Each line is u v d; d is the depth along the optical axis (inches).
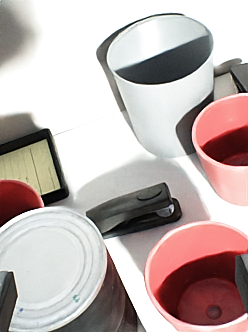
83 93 27.76
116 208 23.17
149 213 24.11
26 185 22.28
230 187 22.11
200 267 21.17
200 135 22.80
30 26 23.98
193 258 20.66
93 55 26.14
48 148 28.34
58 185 26.56
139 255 23.33
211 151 24.24
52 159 27.93
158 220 23.82
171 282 20.55
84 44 25.51
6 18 23.36
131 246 23.70
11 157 28.51
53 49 25.23
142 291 22.22
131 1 24.49
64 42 25.11
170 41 25.73
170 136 24.80
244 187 21.82
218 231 19.34
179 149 25.66
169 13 25.56
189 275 21.29
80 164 27.44
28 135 28.40
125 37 24.85
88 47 25.71
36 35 24.41
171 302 20.63
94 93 27.97
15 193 23.10
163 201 22.77
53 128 29.00
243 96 22.92
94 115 29.14
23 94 26.71
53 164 27.53
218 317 20.47
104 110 29.07
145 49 25.95
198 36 24.50
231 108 23.35
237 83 26.71
